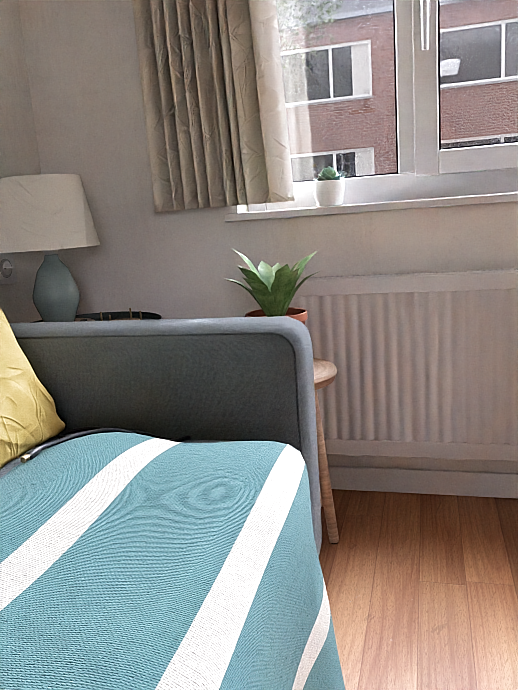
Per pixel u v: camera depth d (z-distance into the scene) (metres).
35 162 1.810
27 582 0.570
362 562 1.411
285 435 1.062
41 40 1.748
